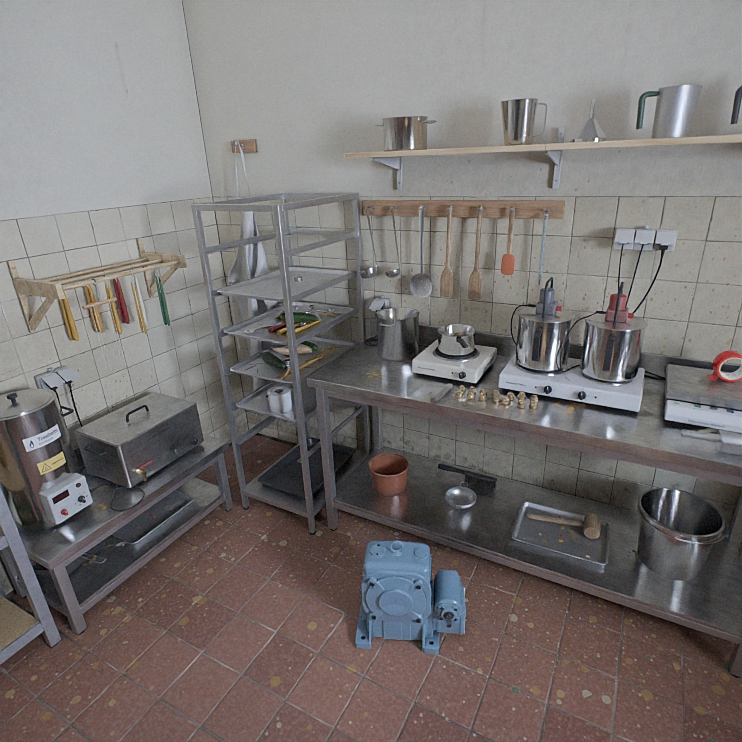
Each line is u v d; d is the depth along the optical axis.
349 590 2.152
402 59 2.073
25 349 2.087
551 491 2.406
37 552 1.844
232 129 2.604
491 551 2.060
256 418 3.344
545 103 1.883
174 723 1.667
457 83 2.005
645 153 1.790
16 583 2.134
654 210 1.837
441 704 1.691
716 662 1.790
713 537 1.776
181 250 2.702
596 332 1.778
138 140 2.386
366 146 2.285
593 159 1.874
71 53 2.065
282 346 2.676
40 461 1.855
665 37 1.650
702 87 1.651
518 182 2.029
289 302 2.016
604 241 1.954
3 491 1.877
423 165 2.190
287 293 1.996
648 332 1.996
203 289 2.879
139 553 2.225
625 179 1.848
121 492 2.165
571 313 1.913
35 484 1.867
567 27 1.767
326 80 2.263
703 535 1.759
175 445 2.344
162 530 2.359
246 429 3.406
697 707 1.650
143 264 2.319
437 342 2.301
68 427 2.303
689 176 1.753
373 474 2.405
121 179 2.342
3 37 1.852
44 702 1.752
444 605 1.803
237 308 3.057
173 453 2.341
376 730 1.622
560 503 2.322
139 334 2.555
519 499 2.360
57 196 2.105
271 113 2.460
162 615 2.069
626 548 2.046
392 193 2.306
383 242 2.417
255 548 2.408
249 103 2.499
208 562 2.335
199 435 2.468
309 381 2.160
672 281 1.893
